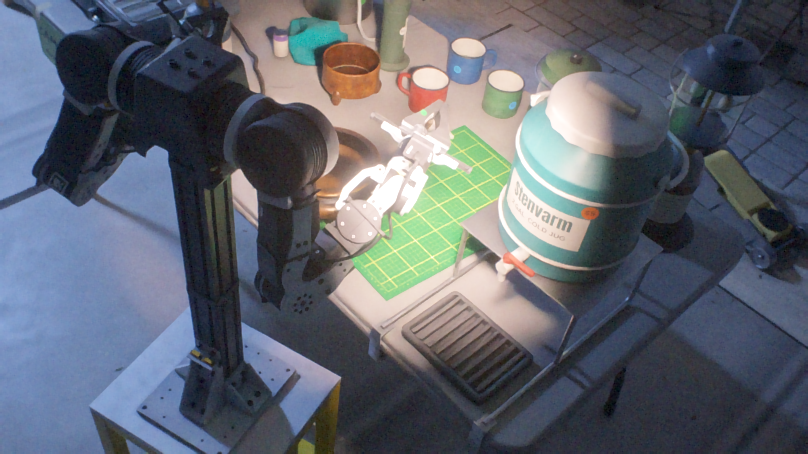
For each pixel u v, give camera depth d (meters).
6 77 2.889
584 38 3.468
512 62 3.283
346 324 2.277
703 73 1.321
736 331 2.405
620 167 1.121
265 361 1.600
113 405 1.510
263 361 1.600
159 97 0.998
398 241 1.510
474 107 1.828
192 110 0.982
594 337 1.401
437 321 1.385
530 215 1.218
